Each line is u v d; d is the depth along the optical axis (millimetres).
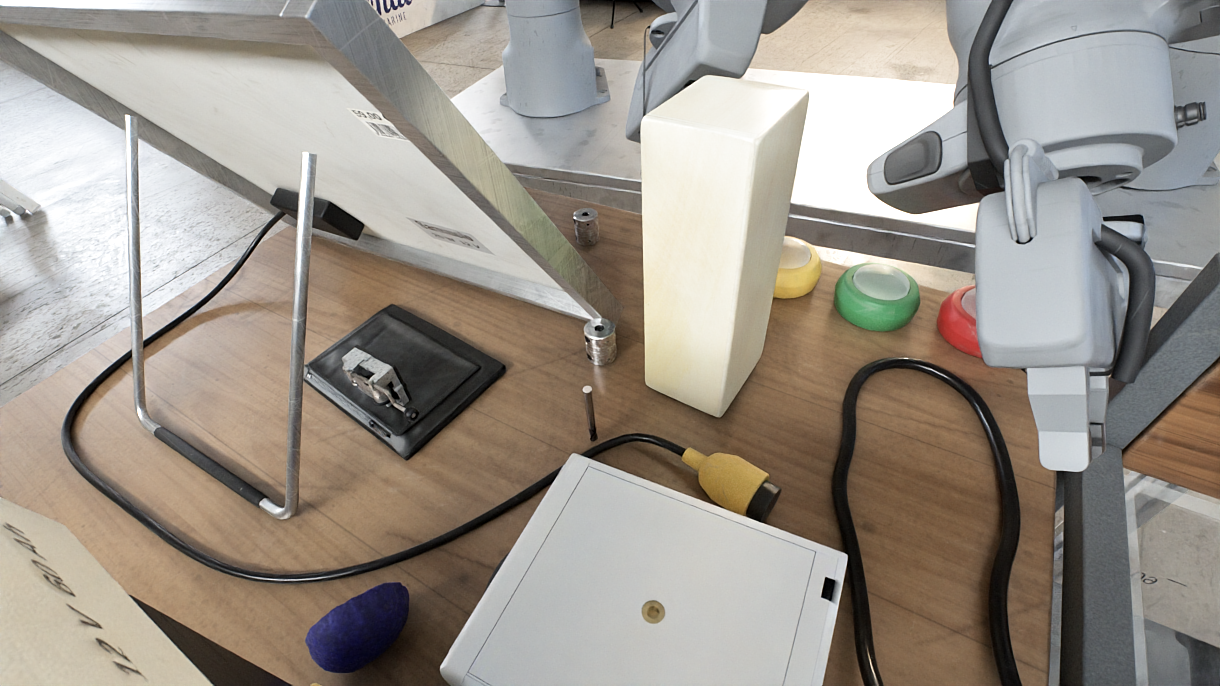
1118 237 222
